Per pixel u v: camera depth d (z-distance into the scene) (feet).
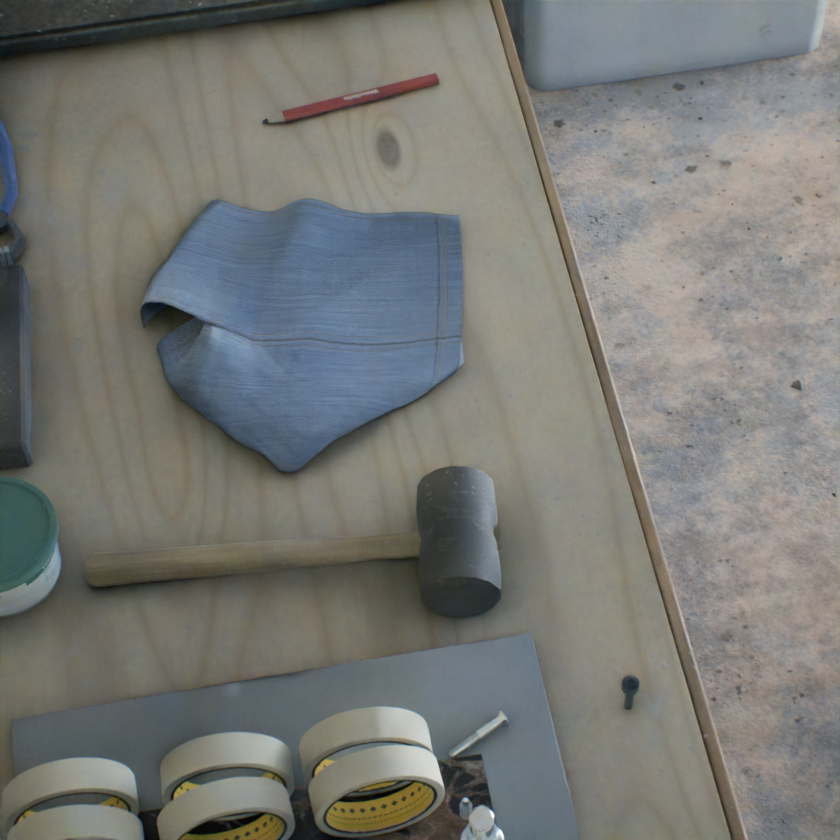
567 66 9.763
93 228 5.663
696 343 8.880
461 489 4.808
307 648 4.787
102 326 5.436
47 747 4.604
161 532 5.010
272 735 4.602
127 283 5.530
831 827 7.426
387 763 4.215
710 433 8.570
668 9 9.553
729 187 9.460
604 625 4.796
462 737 4.581
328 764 4.473
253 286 5.478
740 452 8.502
